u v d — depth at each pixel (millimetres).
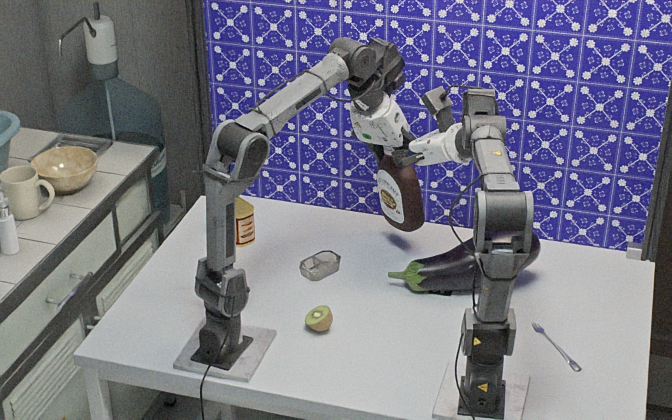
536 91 2122
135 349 1963
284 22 2205
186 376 1897
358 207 2385
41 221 2273
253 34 2240
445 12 2093
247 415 2943
